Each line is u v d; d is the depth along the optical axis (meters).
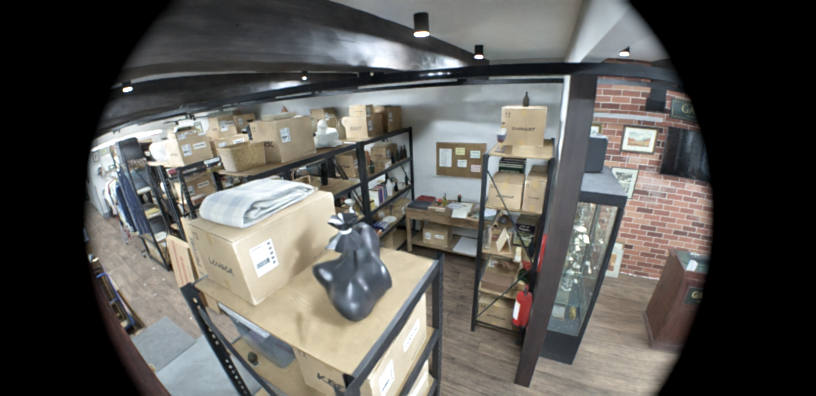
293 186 1.225
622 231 3.712
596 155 2.330
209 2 0.668
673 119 2.881
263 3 0.820
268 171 2.352
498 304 3.042
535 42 2.272
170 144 2.987
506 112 2.641
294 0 0.920
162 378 2.645
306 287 1.161
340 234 1.015
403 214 4.936
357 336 0.905
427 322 3.391
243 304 1.073
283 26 0.909
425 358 1.336
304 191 1.360
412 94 4.466
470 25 1.668
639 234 3.604
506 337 3.082
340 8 1.128
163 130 9.212
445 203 4.636
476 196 4.629
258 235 1.038
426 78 1.402
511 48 2.647
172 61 0.640
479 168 4.385
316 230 1.309
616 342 2.805
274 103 6.045
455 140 4.427
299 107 5.735
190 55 0.678
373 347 0.859
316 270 1.015
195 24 0.655
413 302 1.068
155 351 2.993
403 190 4.716
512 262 3.424
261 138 2.655
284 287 1.168
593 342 2.861
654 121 3.021
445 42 2.222
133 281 4.419
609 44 0.693
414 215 4.580
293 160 2.682
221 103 2.312
